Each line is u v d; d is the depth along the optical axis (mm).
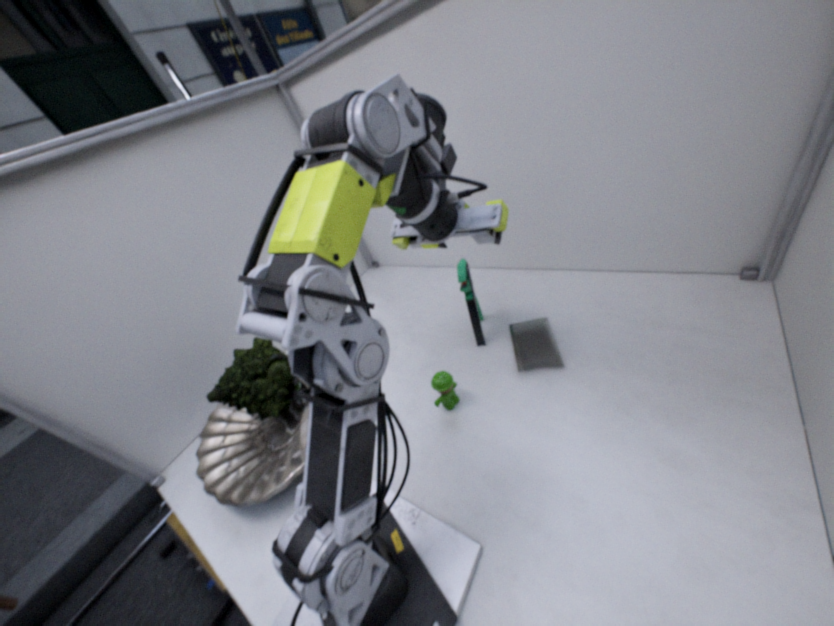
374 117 244
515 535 384
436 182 386
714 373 449
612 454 415
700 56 417
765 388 413
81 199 538
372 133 244
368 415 297
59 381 541
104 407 591
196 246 680
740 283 547
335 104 252
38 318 515
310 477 307
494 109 583
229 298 746
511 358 591
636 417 439
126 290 597
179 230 653
